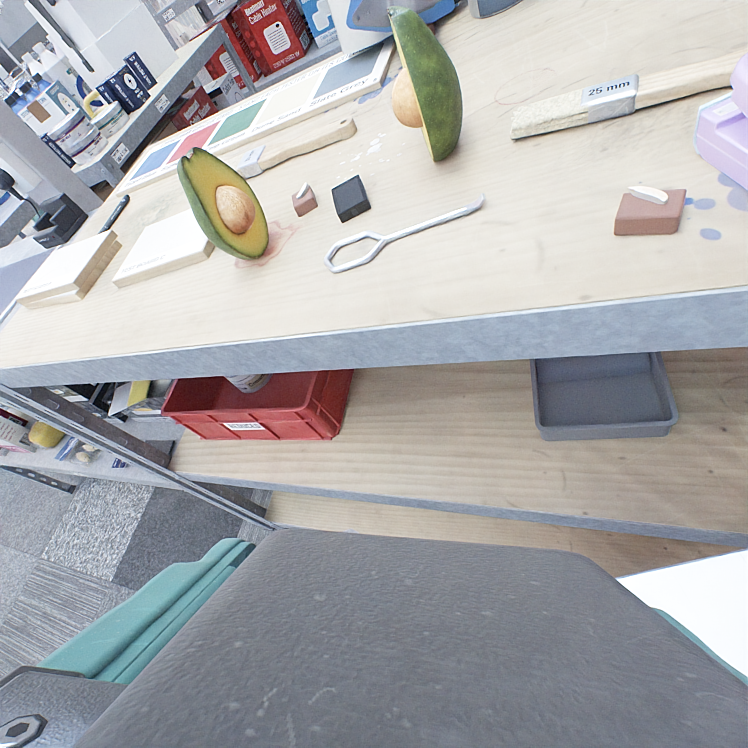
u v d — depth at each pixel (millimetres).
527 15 448
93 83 1603
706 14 318
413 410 719
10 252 1032
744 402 515
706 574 286
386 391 767
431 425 688
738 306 206
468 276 279
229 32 2015
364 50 594
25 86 1610
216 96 1673
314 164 481
